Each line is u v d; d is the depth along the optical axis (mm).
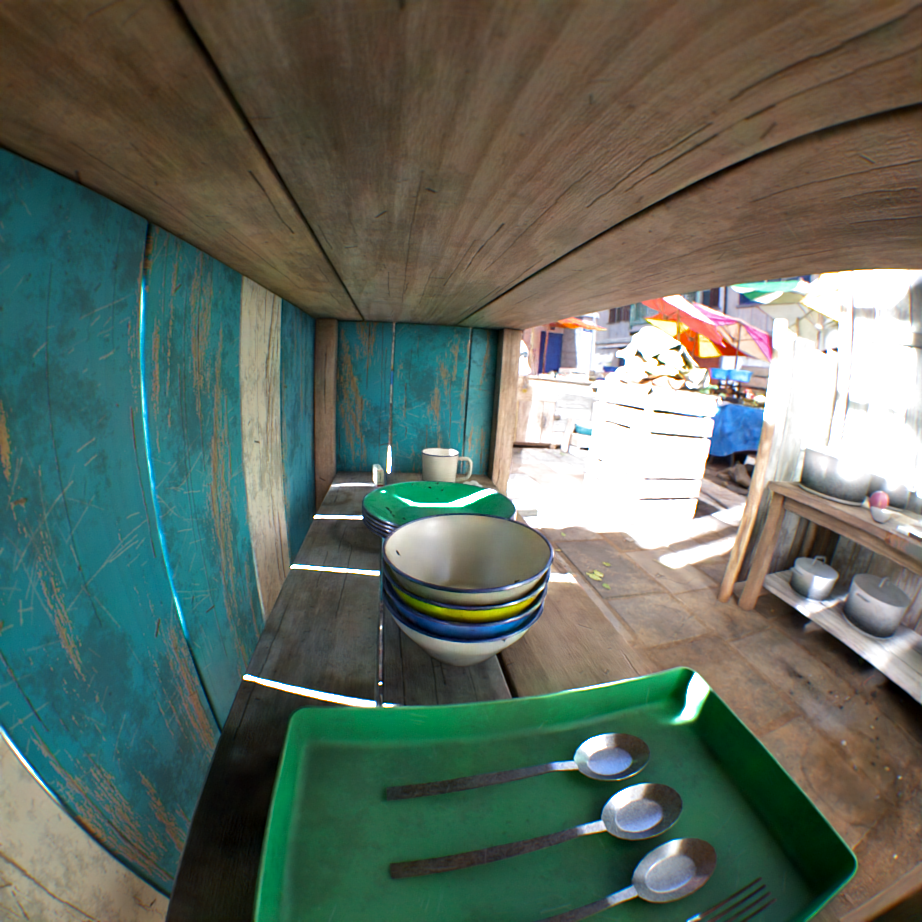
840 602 928
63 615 133
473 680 296
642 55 65
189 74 69
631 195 163
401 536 348
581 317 10245
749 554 1249
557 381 3856
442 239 275
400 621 279
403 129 127
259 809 163
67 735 111
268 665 288
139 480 215
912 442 791
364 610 383
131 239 170
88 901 55
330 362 789
